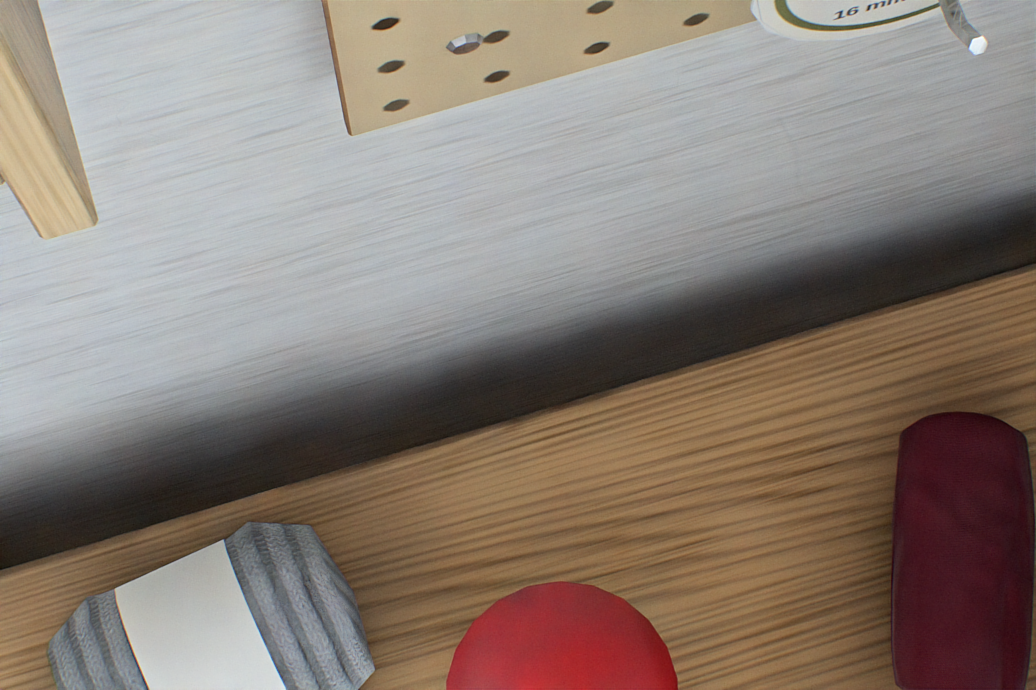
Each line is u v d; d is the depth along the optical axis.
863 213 0.882
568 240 0.804
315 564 0.789
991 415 0.864
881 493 0.857
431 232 0.753
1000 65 0.766
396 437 0.990
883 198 0.871
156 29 0.555
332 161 0.669
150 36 0.558
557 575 0.849
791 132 0.767
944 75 0.759
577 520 0.854
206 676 0.776
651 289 0.893
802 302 0.980
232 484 0.983
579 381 0.994
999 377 0.867
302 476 1.005
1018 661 0.803
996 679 0.796
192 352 0.797
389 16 0.541
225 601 0.781
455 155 0.694
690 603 0.846
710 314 0.954
